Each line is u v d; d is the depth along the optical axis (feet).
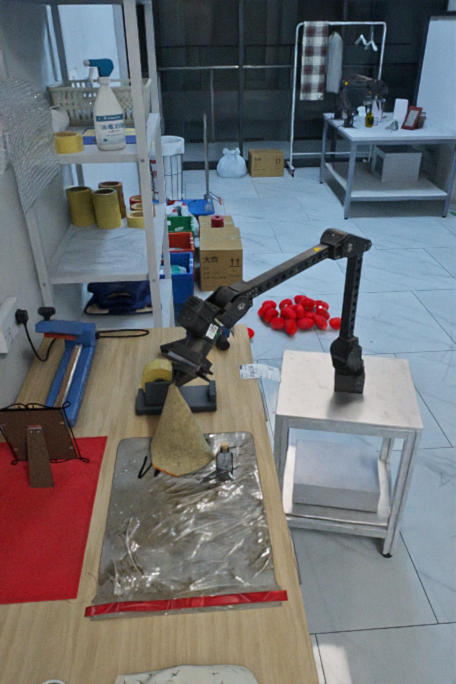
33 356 5.828
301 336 10.808
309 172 22.258
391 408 5.572
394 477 7.480
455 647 5.459
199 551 3.570
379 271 13.543
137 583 3.365
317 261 4.626
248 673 2.879
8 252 5.195
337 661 5.348
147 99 7.032
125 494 4.003
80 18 9.352
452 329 11.006
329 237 4.698
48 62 7.037
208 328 4.054
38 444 3.951
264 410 5.265
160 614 3.190
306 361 6.346
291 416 5.491
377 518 6.253
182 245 13.751
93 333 5.609
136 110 5.116
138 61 4.905
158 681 2.801
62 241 7.005
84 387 5.056
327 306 11.572
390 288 12.690
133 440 4.513
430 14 17.698
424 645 5.478
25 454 4.158
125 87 6.591
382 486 6.679
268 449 4.410
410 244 15.134
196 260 14.244
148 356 5.638
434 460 7.761
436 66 17.646
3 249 5.063
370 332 10.926
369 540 6.583
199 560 3.511
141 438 4.534
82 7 9.585
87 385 5.199
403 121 16.686
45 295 6.032
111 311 7.981
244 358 5.592
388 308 11.820
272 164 21.409
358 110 18.862
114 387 5.168
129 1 4.662
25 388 5.164
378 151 18.179
